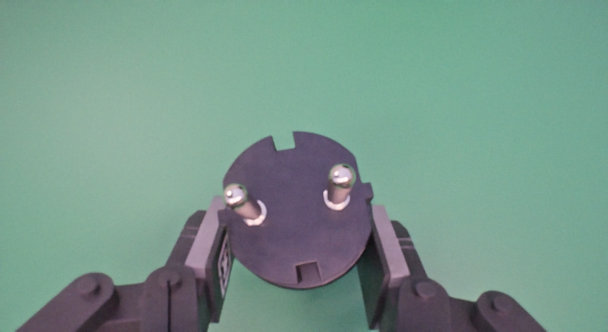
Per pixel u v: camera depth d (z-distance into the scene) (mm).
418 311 67
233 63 178
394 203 154
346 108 168
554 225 148
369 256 97
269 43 181
